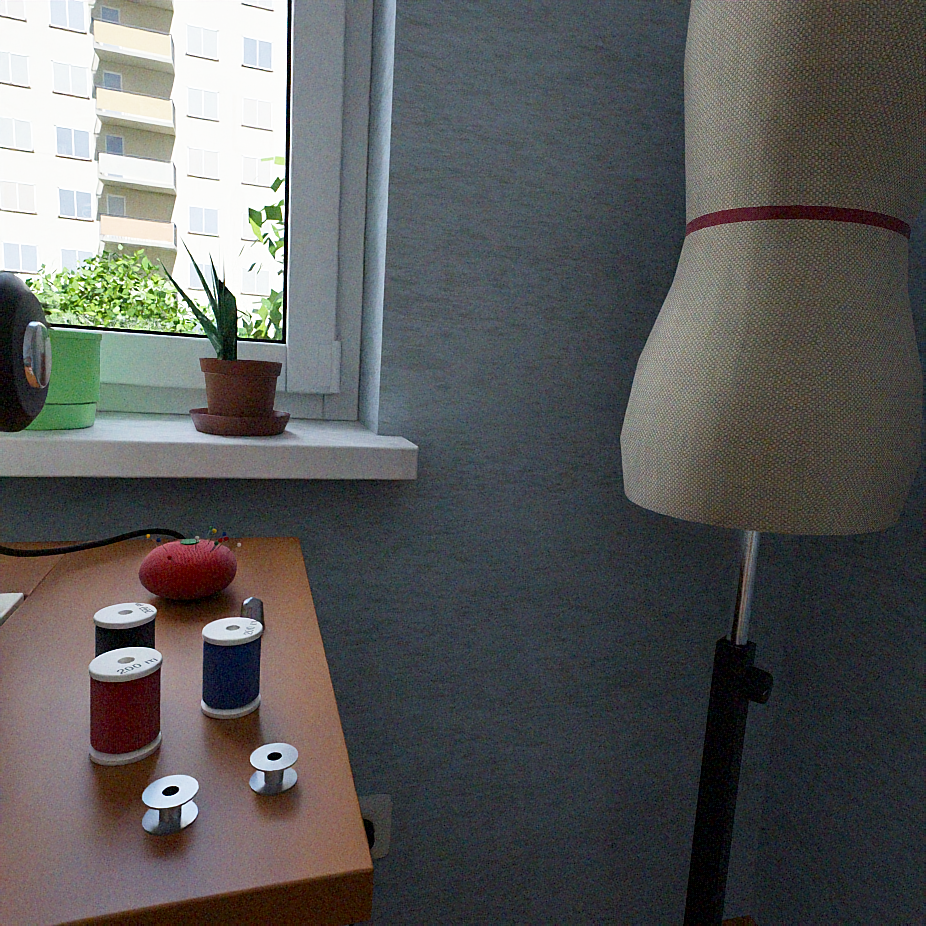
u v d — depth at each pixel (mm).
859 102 541
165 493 770
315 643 440
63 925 224
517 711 954
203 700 350
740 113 575
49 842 258
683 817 1075
